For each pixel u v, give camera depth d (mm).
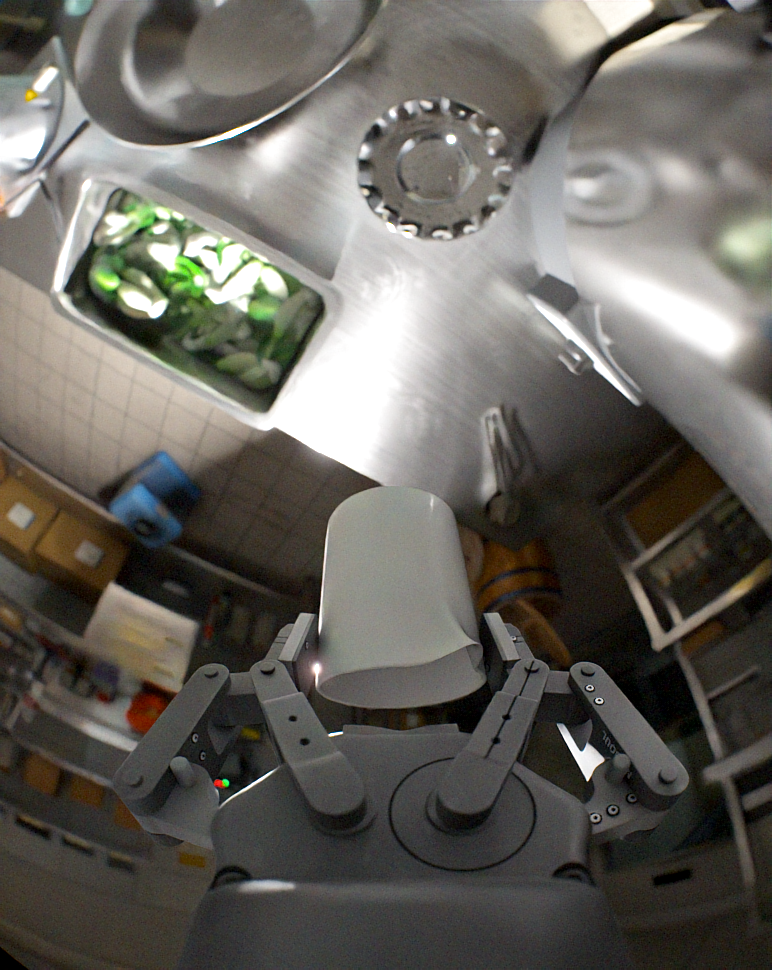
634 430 470
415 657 120
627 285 157
